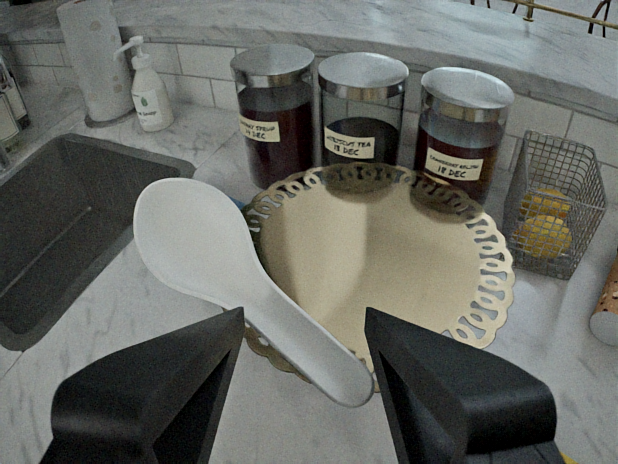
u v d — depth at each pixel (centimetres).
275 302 15.0
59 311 50.3
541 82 54.1
